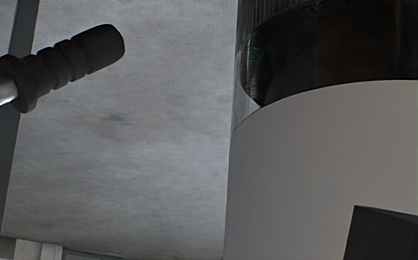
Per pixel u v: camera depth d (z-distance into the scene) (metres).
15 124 1.794
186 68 2.188
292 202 0.553
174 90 2.302
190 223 3.291
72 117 2.499
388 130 0.543
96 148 2.693
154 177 2.884
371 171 0.535
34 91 0.374
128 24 2.014
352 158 0.542
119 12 1.970
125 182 2.944
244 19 0.671
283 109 0.587
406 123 0.543
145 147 2.661
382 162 0.535
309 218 0.540
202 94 2.312
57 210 3.257
